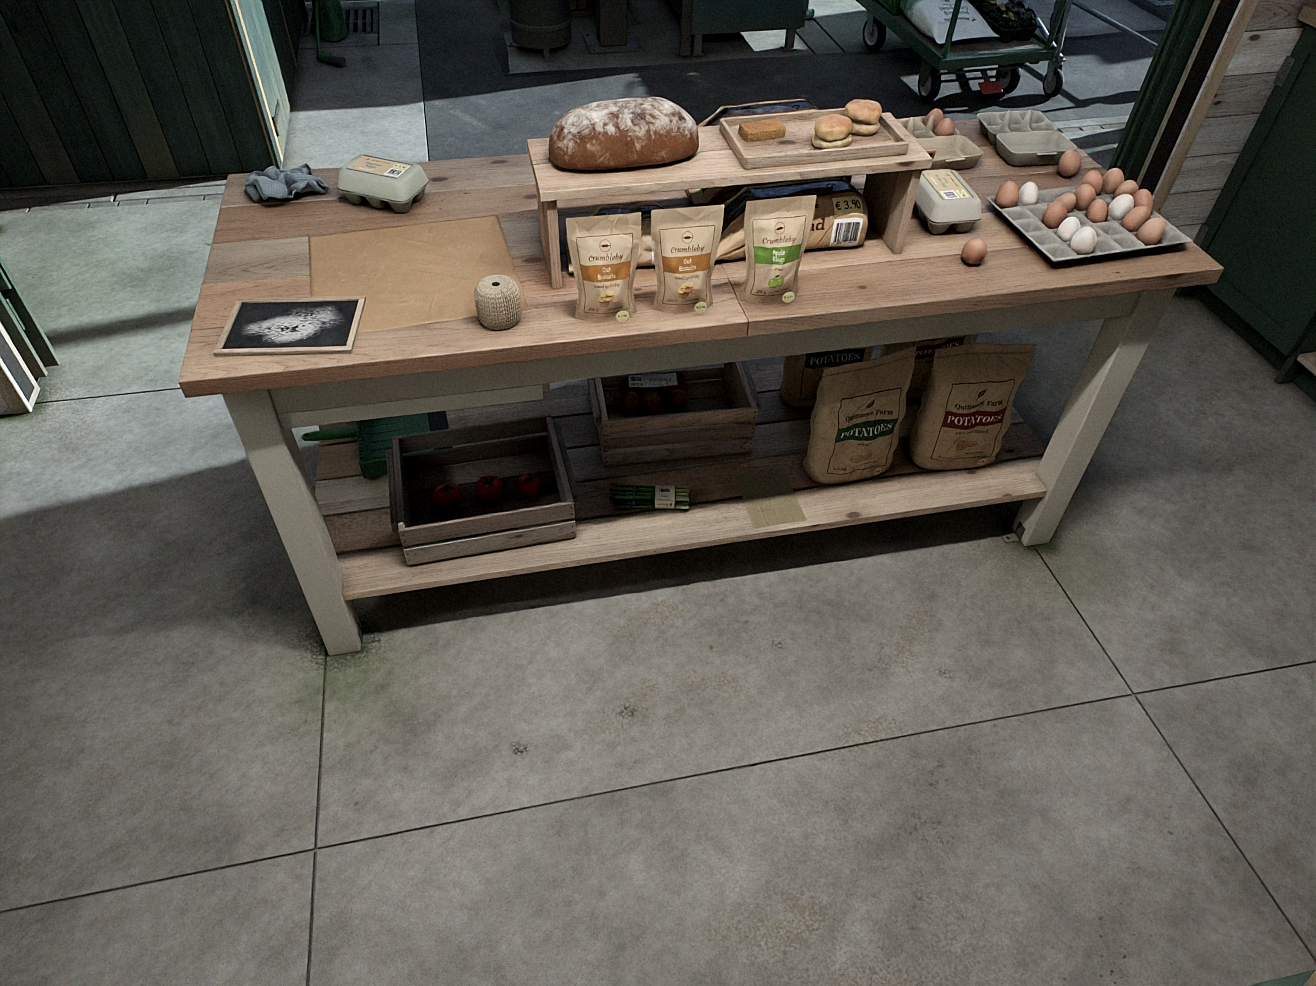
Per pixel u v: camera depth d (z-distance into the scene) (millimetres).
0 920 1633
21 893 1666
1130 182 1811
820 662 2045
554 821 1774
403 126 3962
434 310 1568
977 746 1907
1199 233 2977
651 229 1473
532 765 1855
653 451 2175
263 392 1510
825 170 1563
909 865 1728
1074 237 1695
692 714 1945
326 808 1784
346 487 2131
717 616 2129
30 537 2260
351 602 2000
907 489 2164
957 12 3832
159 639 2055
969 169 1982
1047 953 1625
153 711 1928
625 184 1506
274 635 2068
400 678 1994
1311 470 2524
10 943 1607
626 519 2077
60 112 3338
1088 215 1786
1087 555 2288
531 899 1670
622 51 4619
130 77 3304
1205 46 2622
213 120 3459
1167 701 1995
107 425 2555
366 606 2130
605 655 2046
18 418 2568
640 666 2028
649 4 5131
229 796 1799
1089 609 2168
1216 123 2740
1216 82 2637
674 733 1913
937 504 2131
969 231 1795
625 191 1512
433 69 4410
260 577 2185
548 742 1892
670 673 2016
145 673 1992
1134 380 2793
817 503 2125
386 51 4556
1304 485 2481
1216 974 1610
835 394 1996
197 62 3313
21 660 2011
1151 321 1829
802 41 4775
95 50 3234
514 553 1998
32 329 2614
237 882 1683
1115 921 1667
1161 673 2045
